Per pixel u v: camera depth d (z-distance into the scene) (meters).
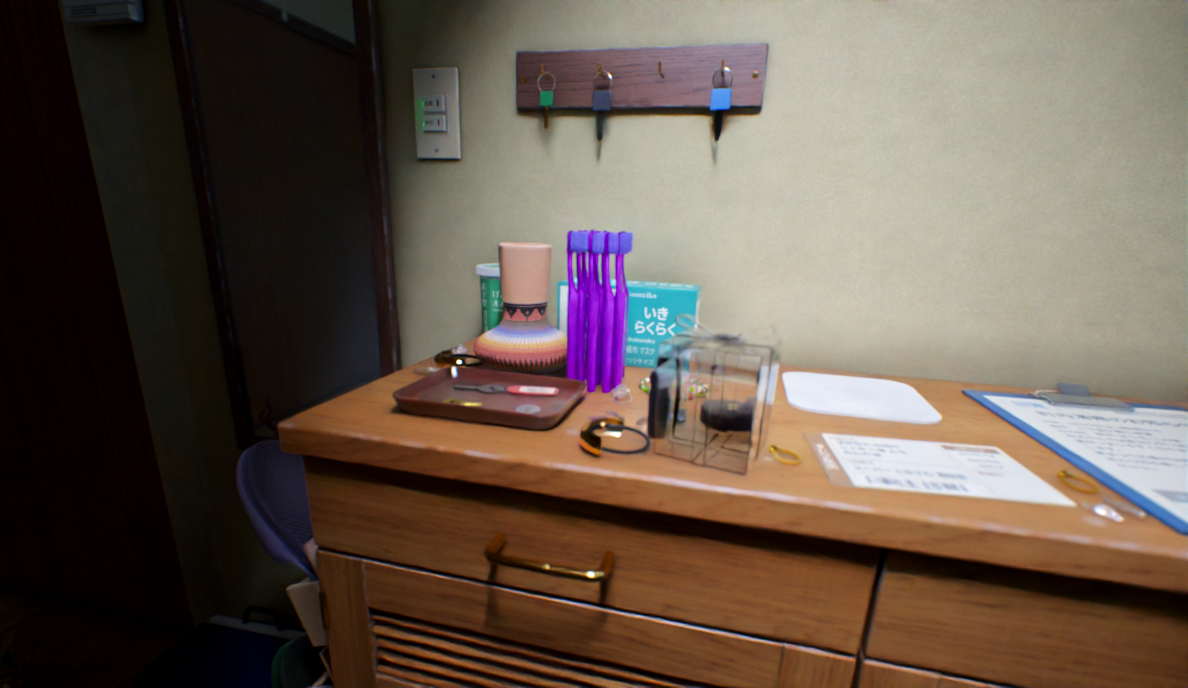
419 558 0.500
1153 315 0.637
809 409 0.567
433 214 0.823
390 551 0.506
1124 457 0.466
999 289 0.668
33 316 1.216
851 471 0.429
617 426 0.482
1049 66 0.599
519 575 0.477
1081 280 0.645
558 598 0.476
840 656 0.423
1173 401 0.648
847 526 0.382
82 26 0.885
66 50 1.006
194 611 1.222
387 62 0.778
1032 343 0.675
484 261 0.824
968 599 0.385
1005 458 0.463
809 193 0.691
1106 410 0.591
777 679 0.444
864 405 0.583
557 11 0.706
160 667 0.936
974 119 0.628
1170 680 0.366
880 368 0.727
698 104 0.683
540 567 0.425
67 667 1.278
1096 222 0.626
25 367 1.268
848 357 0.733
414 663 0.545
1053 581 0.367
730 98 0.658
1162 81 0.579
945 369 0.707
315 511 0.516
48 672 1.262
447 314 0.863
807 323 0.734
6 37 1.031
